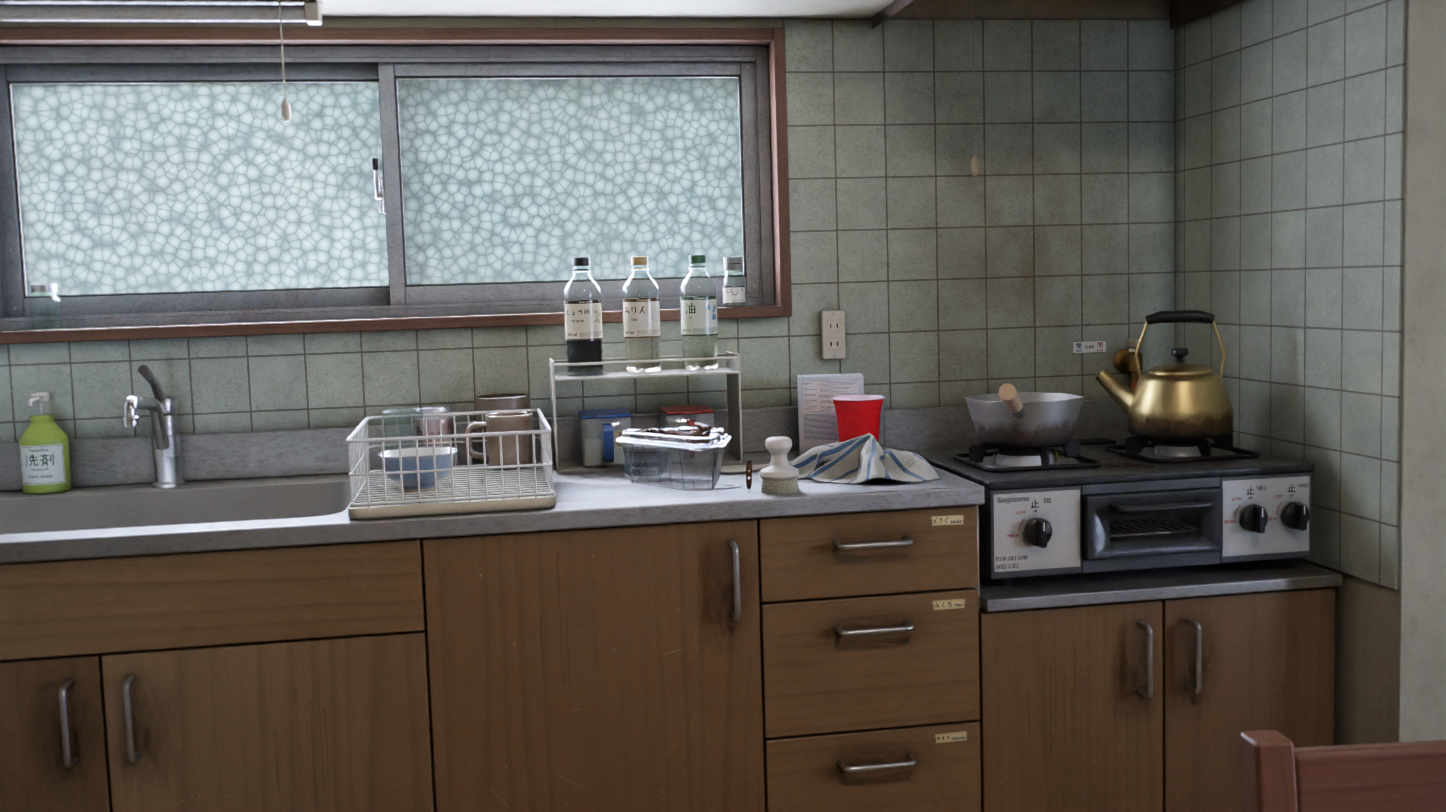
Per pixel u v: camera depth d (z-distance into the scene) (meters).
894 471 2.160
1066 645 2.097
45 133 2.393
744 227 2.578
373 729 1.927
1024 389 2.627
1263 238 2.348
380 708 1.927
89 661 1.854
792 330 2.540
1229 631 2.142
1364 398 2.092
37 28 2.276
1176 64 2.618
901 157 2.548
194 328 2.336
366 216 2.497
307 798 1.920
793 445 2.539
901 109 2.540
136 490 2.278
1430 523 2.032
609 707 1.983
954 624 2.063
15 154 2.383
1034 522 2.084
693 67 2.530
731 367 2.423
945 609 2.059
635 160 2.538
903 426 2.578
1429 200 1.988
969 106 2.562
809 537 2.013
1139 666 2.121
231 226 2.458
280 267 2.478
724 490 2.076
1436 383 2.014
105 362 2.339
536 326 2.459
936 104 2.551
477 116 2.483
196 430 2.374
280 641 1.905
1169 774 2.145
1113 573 2.212
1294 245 2.258
